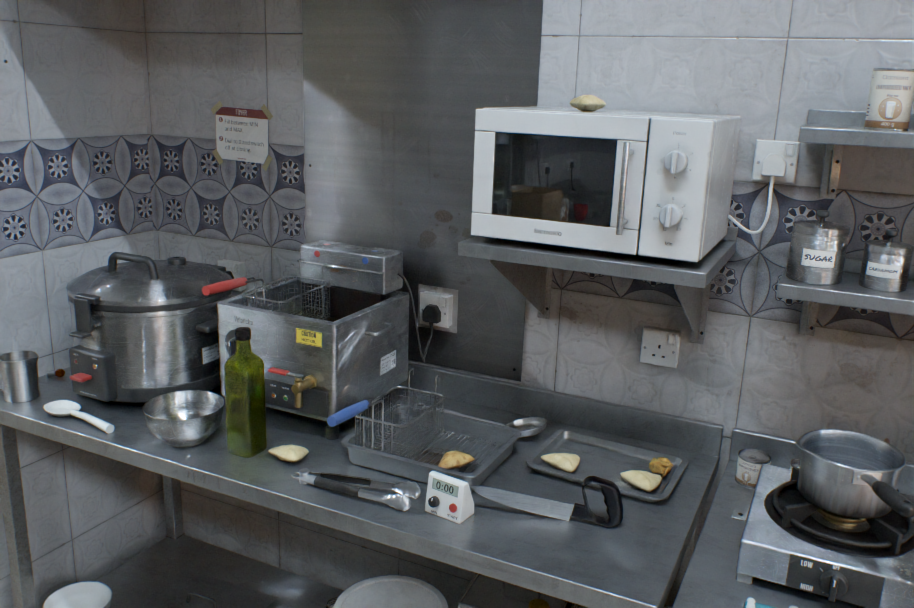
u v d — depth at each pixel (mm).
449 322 2158
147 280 1998
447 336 2179
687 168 1448
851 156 1667
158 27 2388
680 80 1781
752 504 1479
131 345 1946
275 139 2293
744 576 1376
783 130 1712
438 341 2195
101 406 2009
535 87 1920
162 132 2472
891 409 1741
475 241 1679
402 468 1694
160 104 2451
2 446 2049
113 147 2396
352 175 2198
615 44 1825
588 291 1984
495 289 2085
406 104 2079
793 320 1789
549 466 1775
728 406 1895
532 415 2040
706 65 1751
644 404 1985
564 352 2048
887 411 1745
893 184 1645
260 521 2660
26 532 2147
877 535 1358
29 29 2102
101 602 2307
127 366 1959
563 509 1554
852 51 1625
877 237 1679
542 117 1545
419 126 2077
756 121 1732
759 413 1867
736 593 1350
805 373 1803
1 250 2122
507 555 1437
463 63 1986
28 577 2173
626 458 1827
